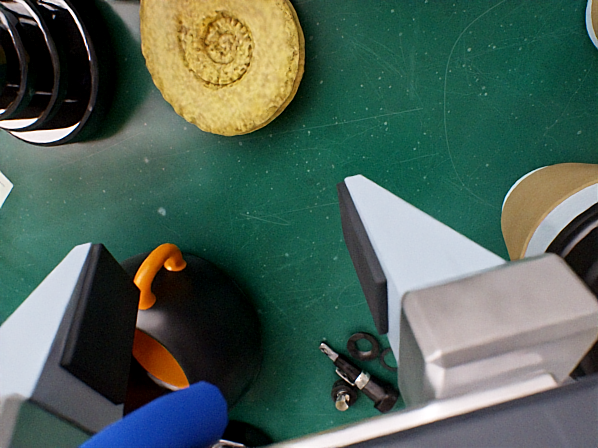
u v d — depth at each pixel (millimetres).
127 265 222
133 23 209
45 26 186
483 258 58
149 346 264
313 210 217
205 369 196
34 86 189
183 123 220
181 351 191
